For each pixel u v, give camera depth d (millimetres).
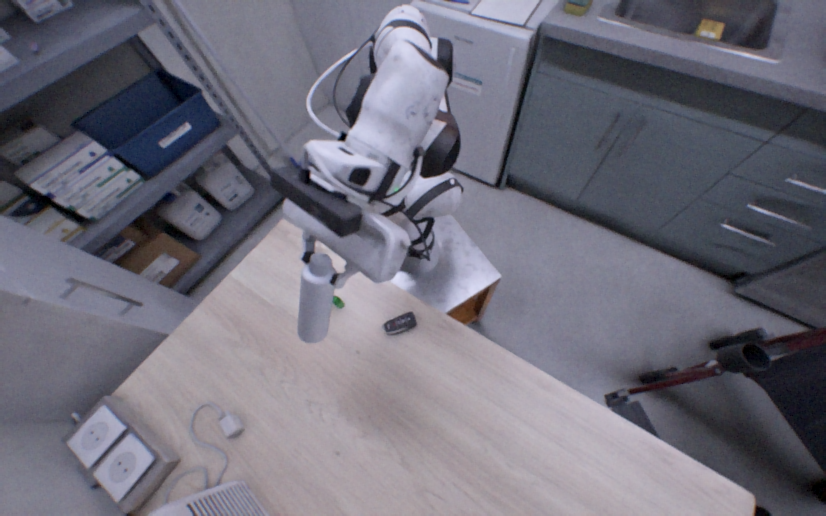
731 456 1201
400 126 349
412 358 697
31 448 589
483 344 704
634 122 1140
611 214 1536
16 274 592
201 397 678
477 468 598
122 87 1287
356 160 334
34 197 1141
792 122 906
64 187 1044
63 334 615
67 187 1050
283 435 638
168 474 614
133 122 1325
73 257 919
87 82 1195
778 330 1407
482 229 1720
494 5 1173
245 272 815
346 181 326
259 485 601
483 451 610
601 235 1670
